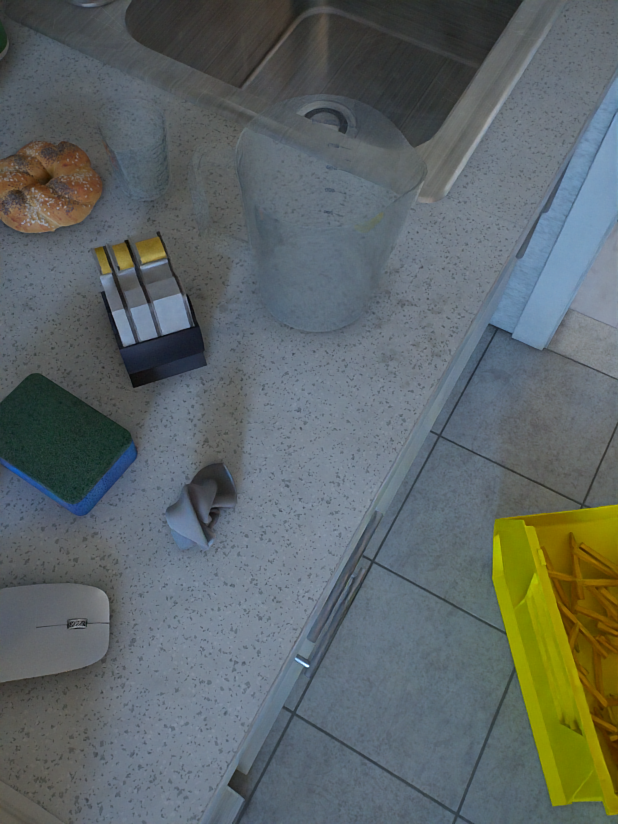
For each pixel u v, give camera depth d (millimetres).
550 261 1489
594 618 1421
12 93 762
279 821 1296
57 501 570
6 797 494
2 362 631
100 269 582
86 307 657
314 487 589
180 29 916
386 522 1526
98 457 561
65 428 571
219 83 773
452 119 759
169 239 691
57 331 646
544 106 771
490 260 688
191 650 534
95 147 736
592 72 792
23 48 789
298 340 647
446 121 758
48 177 701
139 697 520
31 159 692
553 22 821
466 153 738
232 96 766
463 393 1660
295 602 550
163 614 544
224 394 623
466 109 765
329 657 1410
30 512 576
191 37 940
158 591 551
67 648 516
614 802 1099
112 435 569
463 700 1384
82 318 652
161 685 524
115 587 552
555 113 767
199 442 604
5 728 511
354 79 1098
